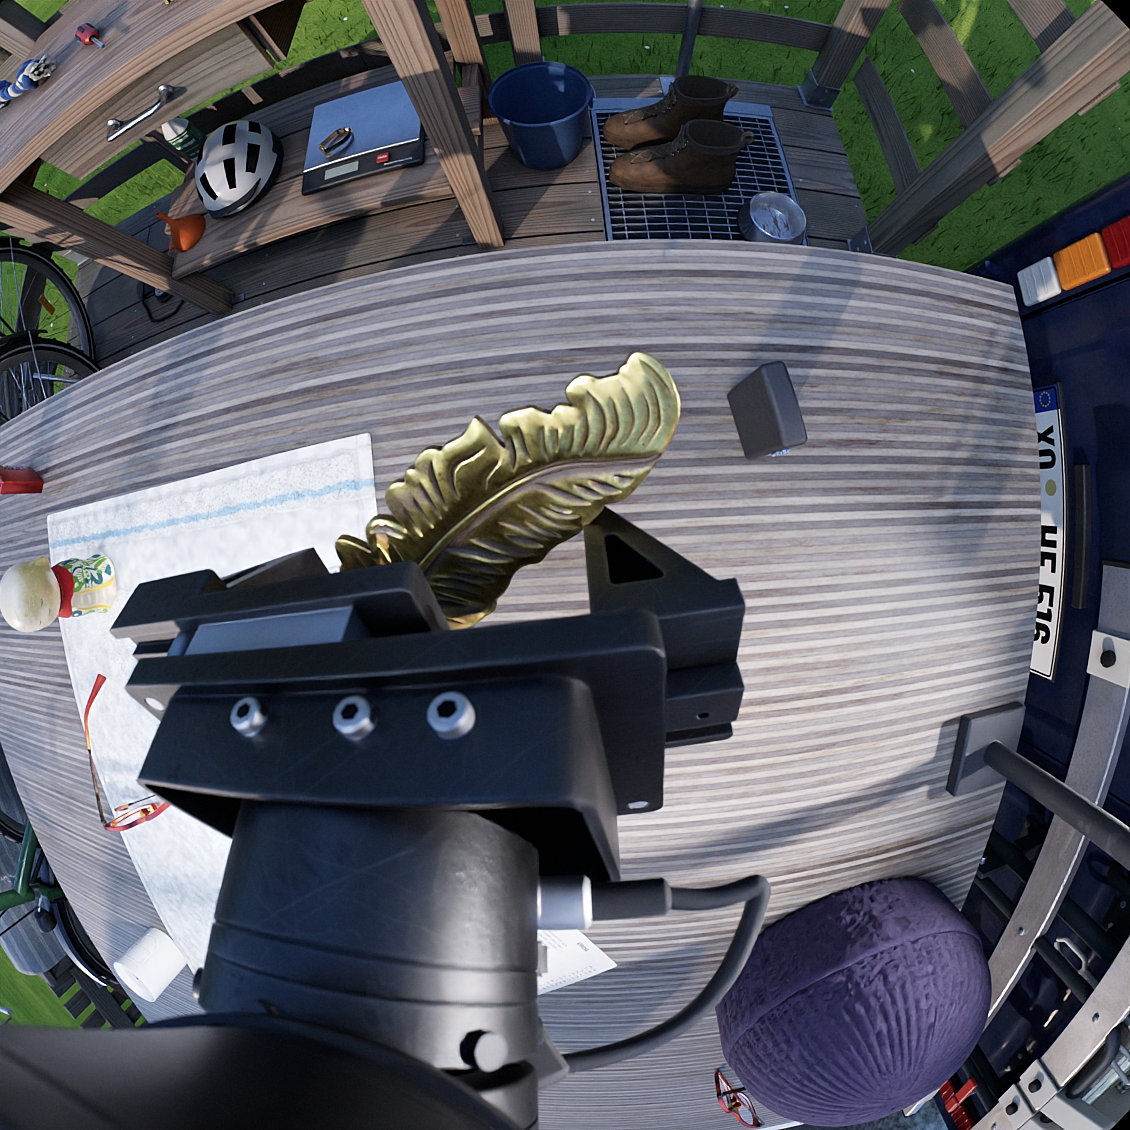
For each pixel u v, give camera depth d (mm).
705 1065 307
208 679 72
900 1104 133
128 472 276
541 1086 58
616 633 65
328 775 60
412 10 326
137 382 267
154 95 319
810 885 273
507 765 58
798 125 877
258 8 244
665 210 953
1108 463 439
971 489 234
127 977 289
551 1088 324
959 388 227
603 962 292
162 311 1070
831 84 758
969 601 242
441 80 463
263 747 65
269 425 263
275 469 262
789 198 863
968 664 247
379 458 260
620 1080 316
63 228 480
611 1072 314
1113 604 361
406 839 59
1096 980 252
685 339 240
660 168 857
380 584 81
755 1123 276
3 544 301
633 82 899
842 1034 172
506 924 60
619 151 948
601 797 65
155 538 275
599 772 67
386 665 68
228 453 267
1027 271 506
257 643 80
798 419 187
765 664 258
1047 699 585
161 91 315
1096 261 349
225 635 83
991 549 237
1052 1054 228
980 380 225
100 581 266
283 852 55
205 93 359
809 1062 172
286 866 53
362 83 718
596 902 77
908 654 250
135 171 845
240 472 264
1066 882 362
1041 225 441
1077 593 515
